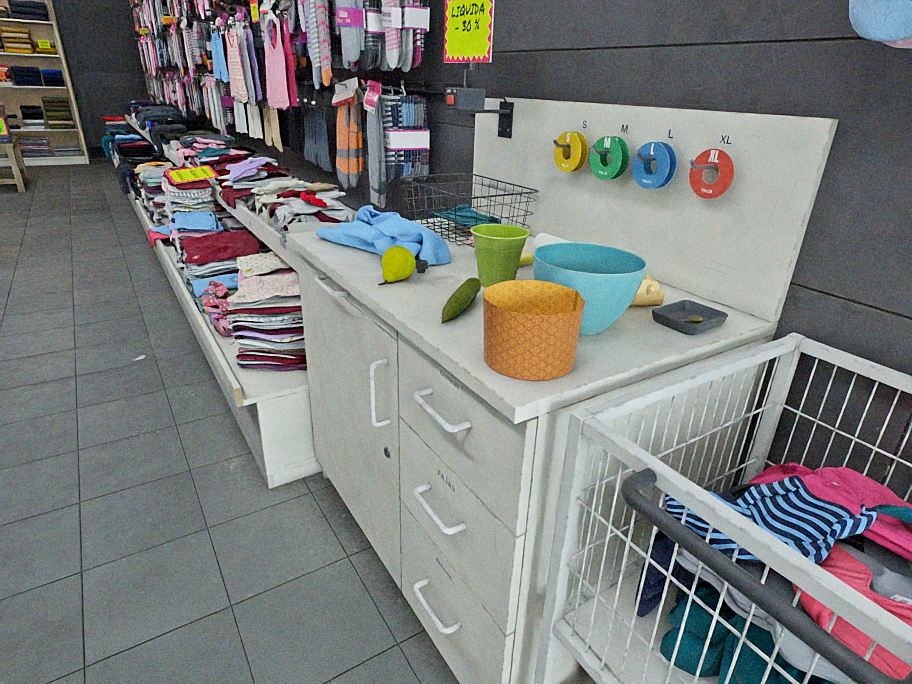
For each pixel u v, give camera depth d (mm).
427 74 1822
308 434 1741
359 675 1205
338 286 1249
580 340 900
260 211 2473
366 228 1310
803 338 942
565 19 1283
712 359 929
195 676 1192
